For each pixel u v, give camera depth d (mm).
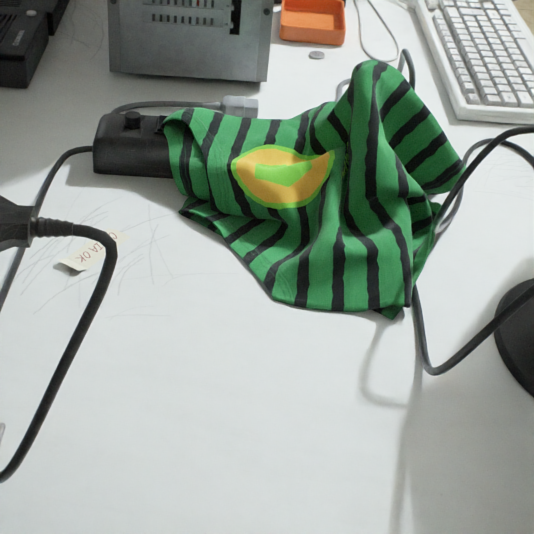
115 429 589
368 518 548
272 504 550
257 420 605
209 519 538
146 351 651
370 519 547
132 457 571
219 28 963
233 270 737
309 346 669
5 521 525
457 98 989
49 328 663
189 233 774
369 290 708
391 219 750
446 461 589
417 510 555
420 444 599
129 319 678
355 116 768
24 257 729
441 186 824
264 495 555
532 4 3592
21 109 929
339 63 1083
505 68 1058
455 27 1150
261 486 561
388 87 795
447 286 742
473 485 575
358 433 603
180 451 578
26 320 668
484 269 766
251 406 615
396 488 568
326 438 597
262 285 724
